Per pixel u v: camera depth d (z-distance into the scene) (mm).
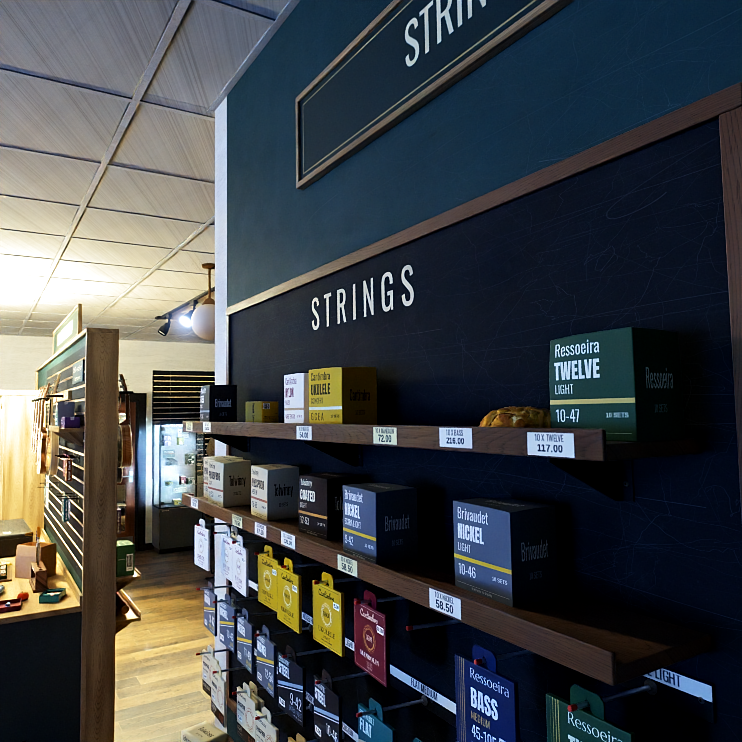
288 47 1659
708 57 691
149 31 1728
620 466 745
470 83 1031
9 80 1970
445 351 1037
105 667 3410
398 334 1154
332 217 1428
